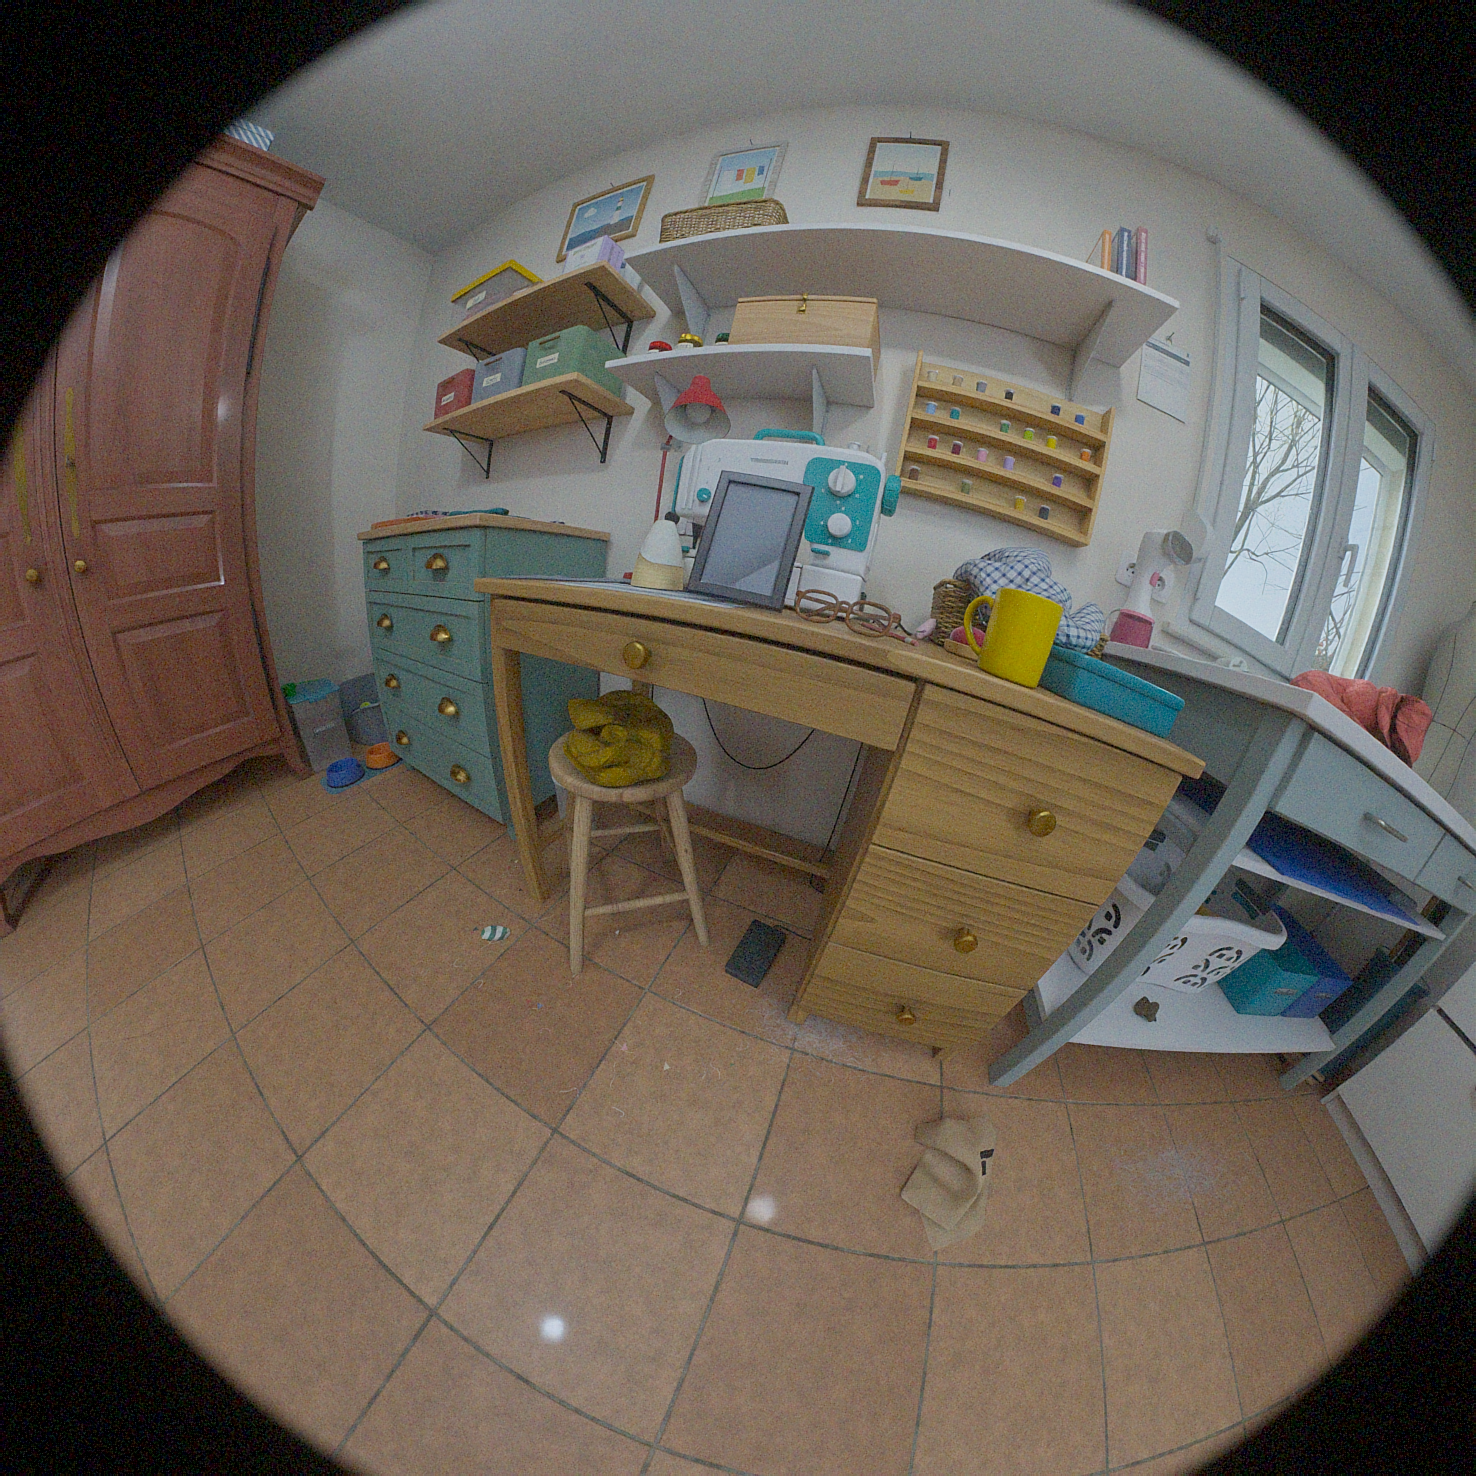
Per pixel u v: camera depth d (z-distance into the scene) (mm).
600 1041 565
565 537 817
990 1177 381
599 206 502
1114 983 404
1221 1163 276
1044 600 310
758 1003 718
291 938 440
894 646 375
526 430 890
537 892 793
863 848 486
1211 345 312
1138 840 351
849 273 469
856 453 485
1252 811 264
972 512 715
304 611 950
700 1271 263
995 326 507
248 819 602
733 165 401
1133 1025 480
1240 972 488
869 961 538
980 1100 539
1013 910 436
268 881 504
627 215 518
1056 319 408
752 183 430
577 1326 159
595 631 463
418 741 941
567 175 436
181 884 329
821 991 597
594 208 507
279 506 681
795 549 437
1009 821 397
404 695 887
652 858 1064
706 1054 594
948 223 400
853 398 655
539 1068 482
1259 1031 392
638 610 426
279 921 450
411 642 788
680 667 447
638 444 852
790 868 1146
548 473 949
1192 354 347
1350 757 178
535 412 760
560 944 731
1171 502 531
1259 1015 428
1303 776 216
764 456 522
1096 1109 482
